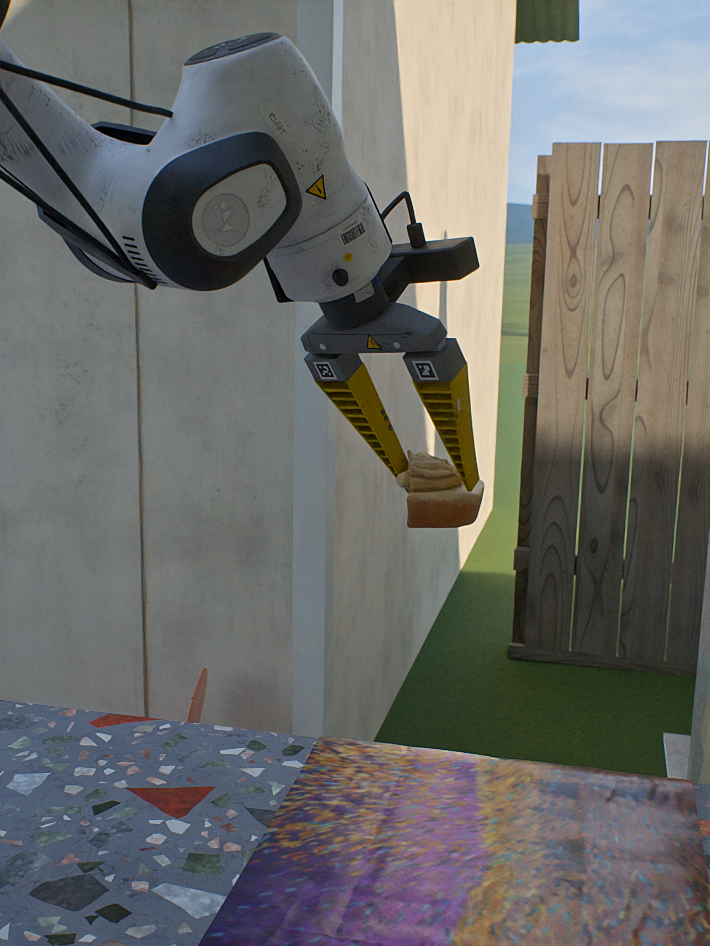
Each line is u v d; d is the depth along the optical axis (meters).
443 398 0.804
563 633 3.421
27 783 0.997
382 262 0.754
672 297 3.142
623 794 0.993
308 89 0.689
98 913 0.800
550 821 0.945
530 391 3.311
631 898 0.831
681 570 3.292
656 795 0.992
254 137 0.668
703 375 3.164
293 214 0.692
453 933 0.782
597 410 3.258
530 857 0.886
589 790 0.997
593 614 3.386
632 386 3.220
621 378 3.223
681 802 0.981
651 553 3.304
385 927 0.787
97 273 0.774
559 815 0.956
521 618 3.511
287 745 1.086
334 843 0.902
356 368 0.857
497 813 0.957
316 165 0.701
